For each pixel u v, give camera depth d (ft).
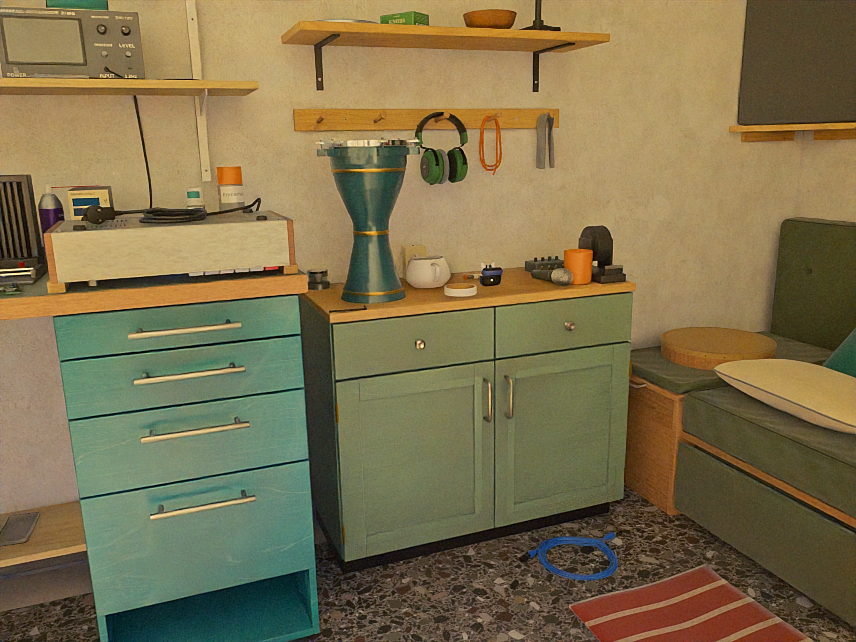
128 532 4.636
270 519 4.975
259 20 6.303
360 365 5.884
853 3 7.671
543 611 5.892
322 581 6.365
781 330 8.863
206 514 4.800
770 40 8.053
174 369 4.522
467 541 6.877
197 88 5.453
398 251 7.231
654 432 7.452
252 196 6.600
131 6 5.926
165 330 4.320
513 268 7.632
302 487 5.011
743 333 8.175
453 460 6.433
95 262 4.151
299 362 4.810
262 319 4.657
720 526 6.666
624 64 7.713
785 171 8.845
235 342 4.638
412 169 7.102
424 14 6.339
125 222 4.574
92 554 4.582
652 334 8.633
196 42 6.067
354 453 6.034
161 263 4.283
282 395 4.816
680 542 6.865
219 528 4.854
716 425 6.607
